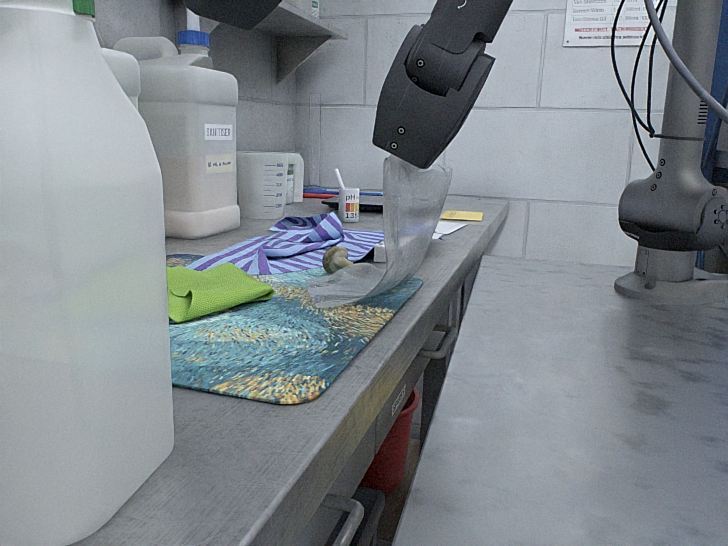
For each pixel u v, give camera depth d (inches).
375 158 64.02
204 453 11.53
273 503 10.08
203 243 32.49
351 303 21.60
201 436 12.16
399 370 18.36
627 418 15.83
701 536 11.17
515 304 26.32
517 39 57.32
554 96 57.40
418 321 20.52
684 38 25.86
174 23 43.81
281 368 15.50
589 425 15.37
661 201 27.25
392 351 17.34
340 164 65.35
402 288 23.93
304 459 11.43
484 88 59.17
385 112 22.85
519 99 58.41
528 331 22.70
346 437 13.61
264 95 58.42
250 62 55.18
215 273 23.53
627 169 56.82
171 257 28.28
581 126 57.24
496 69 58.46
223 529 9.36
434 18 21.74
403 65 22.25
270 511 9.91
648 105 27.05
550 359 19.89
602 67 55.63
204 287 21.76
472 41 21.80
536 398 16.87
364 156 64.34
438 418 15.50
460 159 61.34
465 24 21.31
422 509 11.71
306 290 23.17
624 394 17.32
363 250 31.65
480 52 22.21
